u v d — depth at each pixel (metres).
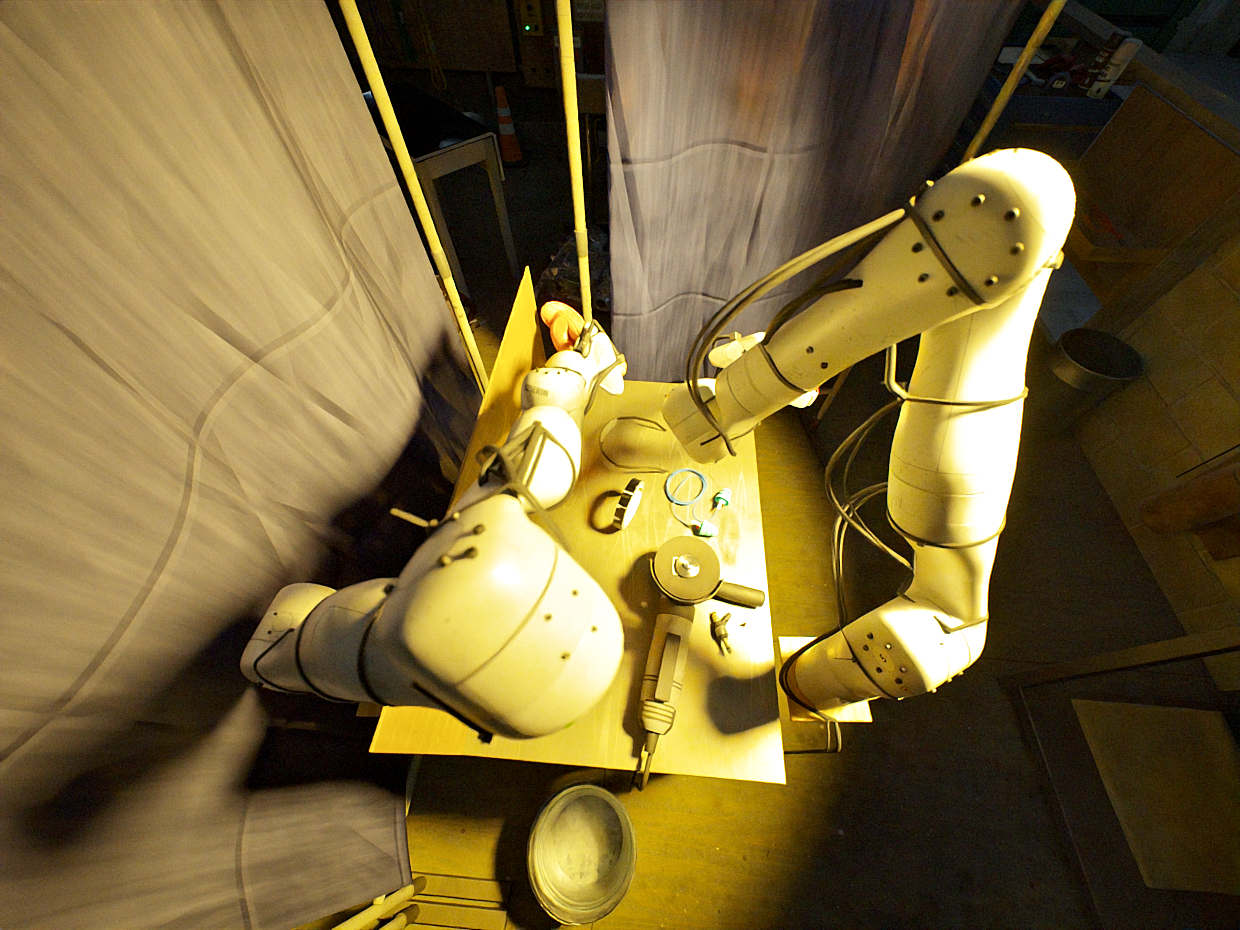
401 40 3.086
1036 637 1.654
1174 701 1.460
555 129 3.612
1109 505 1.951
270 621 0.481
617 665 0.231
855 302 0.346
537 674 0.204
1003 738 1.481
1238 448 1.554
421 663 0.191
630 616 0.819
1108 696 1.466
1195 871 1.230
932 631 0.480
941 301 0.309
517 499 0.246
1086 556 1.825
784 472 2.028
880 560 1.808
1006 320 0.349
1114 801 1.313
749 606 0.830
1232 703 1.462
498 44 3.110
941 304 0.310
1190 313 1.720
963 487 0.375
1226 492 1.431
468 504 0.248
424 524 0.251
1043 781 1.373
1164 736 1.401
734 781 1.413
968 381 0.368
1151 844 1.259
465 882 1.259
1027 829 1.355
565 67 0.873
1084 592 1.745
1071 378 1.862
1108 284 1.849
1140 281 1.773
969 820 1.366
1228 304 1.608
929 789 1.406
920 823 1.361
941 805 1.385
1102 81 1.868
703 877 1.291
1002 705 1.533
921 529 0.413
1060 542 1.857
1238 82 13.138
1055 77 1.887
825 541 1.850
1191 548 1.666
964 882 1.290
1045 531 1.883
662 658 0.713
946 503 0.387
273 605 0.495
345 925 0.905
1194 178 1.600
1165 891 1.213
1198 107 1.619
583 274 1.246
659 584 0.782
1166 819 1.291
